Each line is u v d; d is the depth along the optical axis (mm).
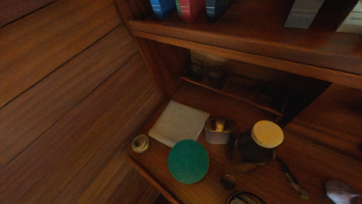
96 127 406
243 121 508
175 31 269
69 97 317
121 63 390
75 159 392
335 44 189
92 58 323
